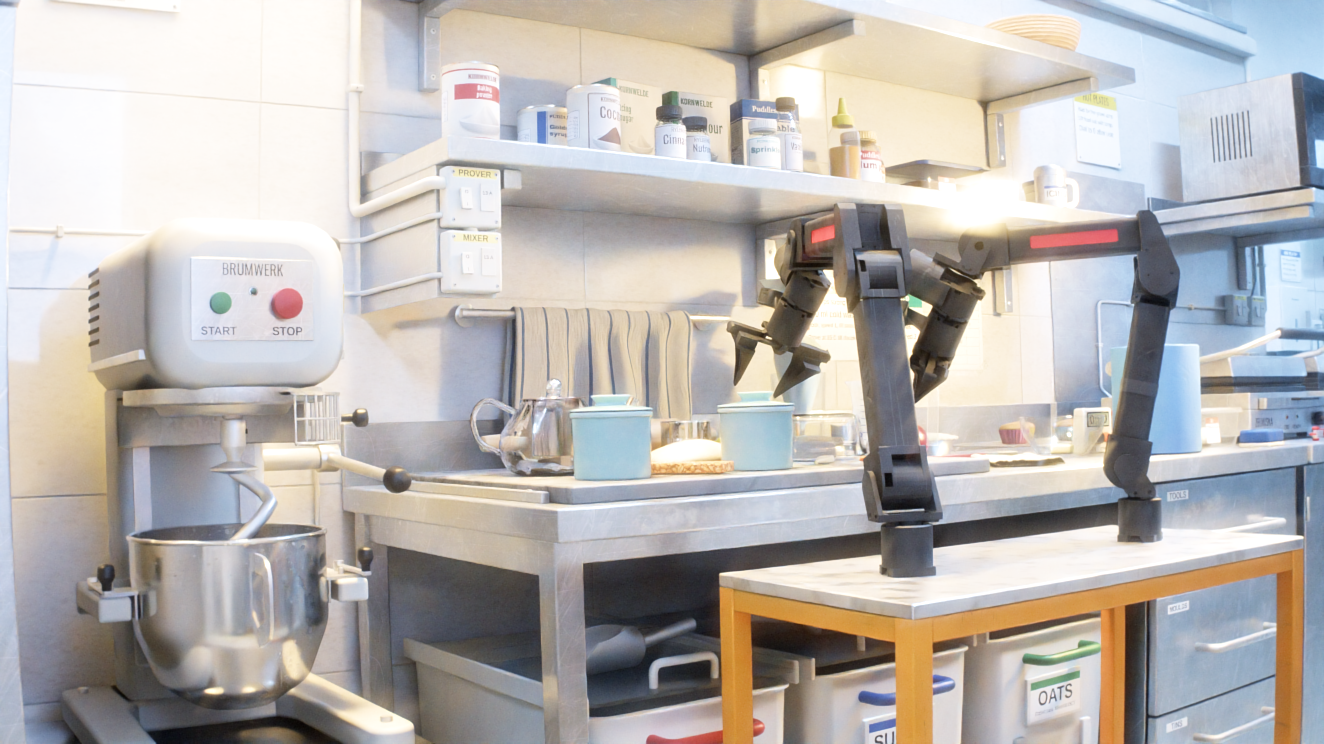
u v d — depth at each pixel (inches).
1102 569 56.74
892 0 109.45
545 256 88.82
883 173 100.28
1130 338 67.05
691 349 95.74
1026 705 79.61
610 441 63.23
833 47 97.22
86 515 70.59
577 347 87.39
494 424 85.29
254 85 77.10
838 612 53.50
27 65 69.04
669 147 82.01
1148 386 66.40
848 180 87.04
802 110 102.87
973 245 68.86
